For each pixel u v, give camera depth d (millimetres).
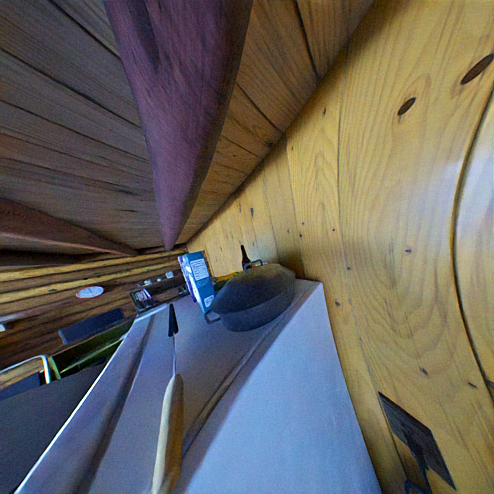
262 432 241
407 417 517
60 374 2143
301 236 597
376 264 428
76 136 470
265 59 365
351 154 411
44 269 2215
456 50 319
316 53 392
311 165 492
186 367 285
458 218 333
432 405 472
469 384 409
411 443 524
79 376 1490
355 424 591
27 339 2194
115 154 520
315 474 344
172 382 244
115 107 402
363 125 389
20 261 1671
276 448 263
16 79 380
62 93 389
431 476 553
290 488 282
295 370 331
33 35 330
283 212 639
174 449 178
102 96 386
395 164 363
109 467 210
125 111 408
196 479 175
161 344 385
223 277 763
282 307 362
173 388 233
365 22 383
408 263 386
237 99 408
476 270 340
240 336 323
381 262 419
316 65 410
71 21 314
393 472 644
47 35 328
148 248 2819
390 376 515
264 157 645
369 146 386
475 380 401
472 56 311
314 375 403
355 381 620
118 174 608
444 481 533
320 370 437
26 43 338
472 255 336
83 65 350
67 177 627
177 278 3130
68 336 2194
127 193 742
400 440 577
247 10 232
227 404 208
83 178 630
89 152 516
